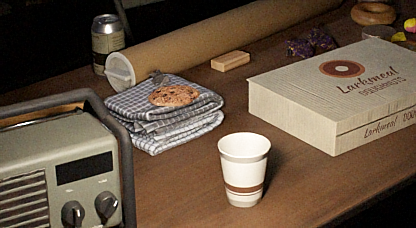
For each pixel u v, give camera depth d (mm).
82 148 1405
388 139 1758
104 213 1438
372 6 2296
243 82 1992
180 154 1721
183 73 2038
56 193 1410
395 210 2957
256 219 1526
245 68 2056
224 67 2033
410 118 1798
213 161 1696
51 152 1388
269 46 2162
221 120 1805
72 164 1404
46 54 4110
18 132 1442
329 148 1705
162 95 1740
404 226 2877
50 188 1402
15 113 1382
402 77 1830
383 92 1772
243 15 2112
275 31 2183
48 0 4690
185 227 1509
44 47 4180
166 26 4378
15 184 1369
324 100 1746
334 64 1889
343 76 1838
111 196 1438
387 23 2241
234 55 2070
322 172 1655
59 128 1452
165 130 1721
